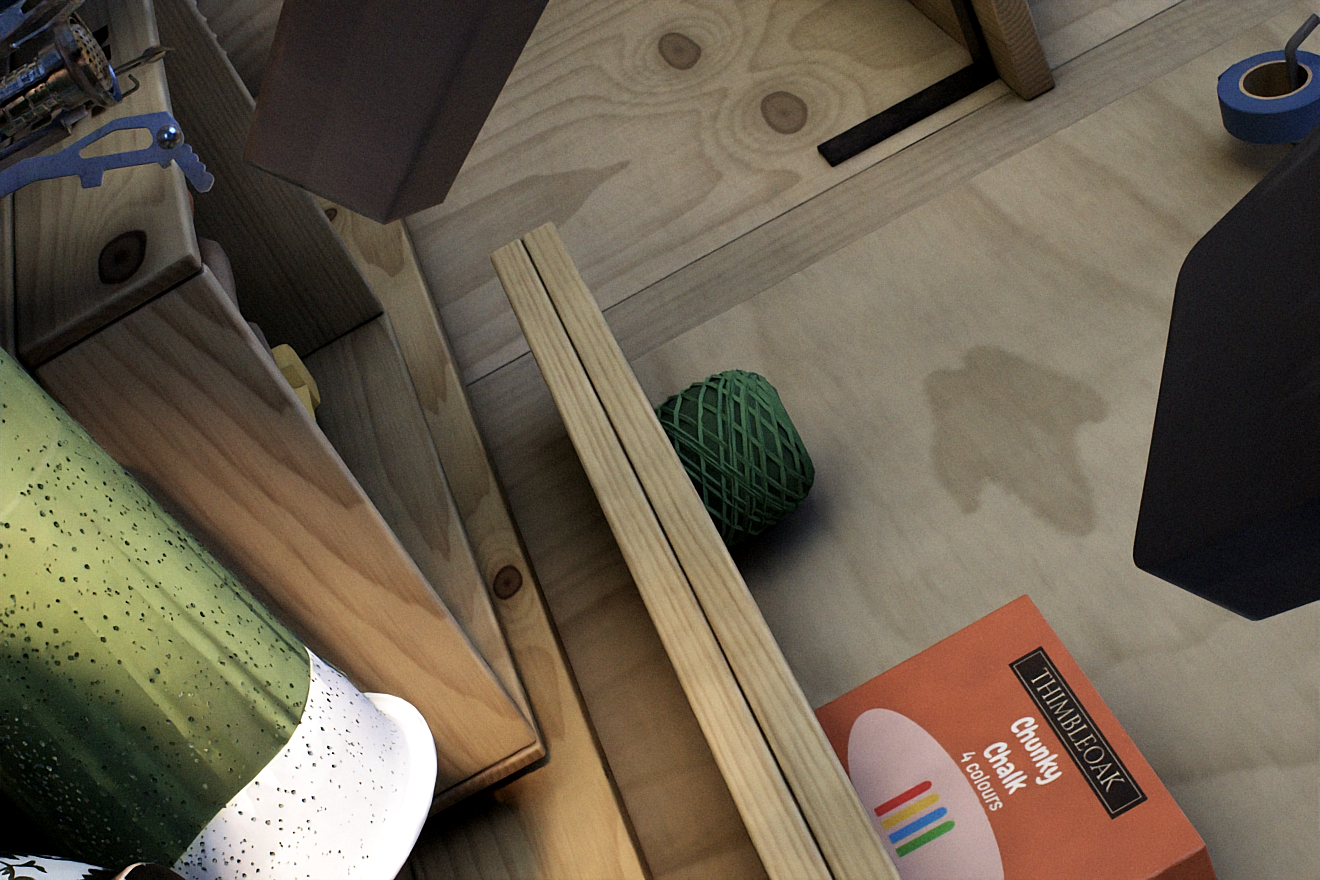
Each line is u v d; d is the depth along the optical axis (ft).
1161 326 2.708
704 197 3.592
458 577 2.694
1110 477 2.524
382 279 3.721
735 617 2.154
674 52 4.106
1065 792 1.944
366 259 3.813
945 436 2.726
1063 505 2.523
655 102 3.965
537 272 2.924
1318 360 0.270
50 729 1.227
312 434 2.035
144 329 1.897
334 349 3.229
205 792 1.276
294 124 0.253
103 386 1.919
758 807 1.928
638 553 2.309
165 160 1.726
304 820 1.316
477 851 2.453
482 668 2.308
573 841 2.398
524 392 3.347
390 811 1.375
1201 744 2.138
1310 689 2.127
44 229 2.037
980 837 1.947
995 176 3.165
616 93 4.071
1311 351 0.274
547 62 4.335
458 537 2.756
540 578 2.941
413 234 3.969
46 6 1.634
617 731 2.621
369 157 0.255
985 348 2.837
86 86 1.721
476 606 2.637
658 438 2.466
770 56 3.911
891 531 2.625
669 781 2.510
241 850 1.296
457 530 2.767
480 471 3.092
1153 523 0.301
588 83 4.164
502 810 2.491
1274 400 0.279
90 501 1.239
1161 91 3.153
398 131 0.246
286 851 1.309
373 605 2.196
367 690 2.269
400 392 3.065
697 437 2.566
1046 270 2.917
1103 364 2.700
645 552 2.305
